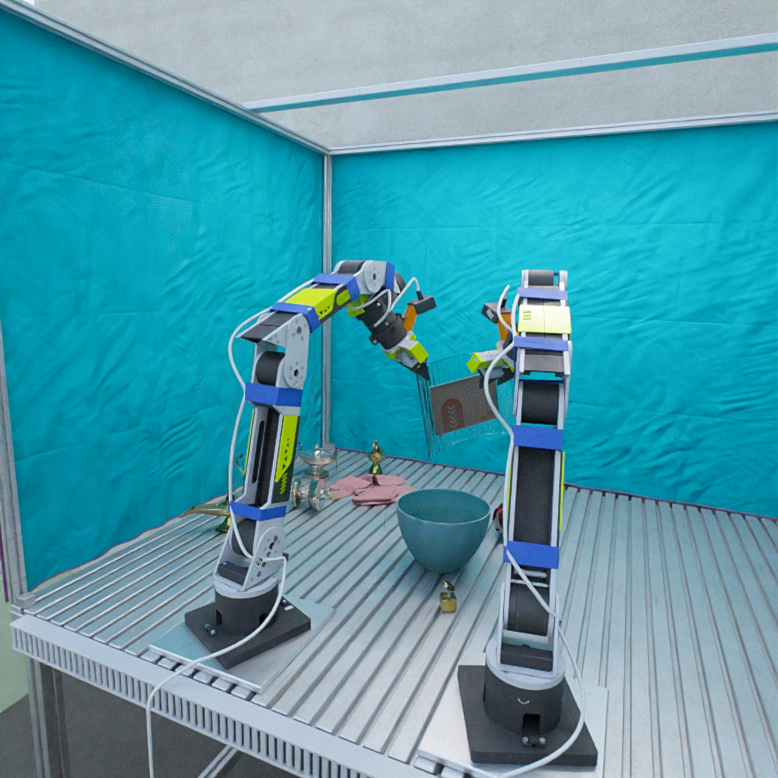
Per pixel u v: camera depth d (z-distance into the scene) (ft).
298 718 2.227
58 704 3.109
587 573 3.439
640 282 4.518
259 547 2.603
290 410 2.694
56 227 3.013
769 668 2.609
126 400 3.549
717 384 4.406
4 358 2.818
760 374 4.264
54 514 3.185
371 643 2.733
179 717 2.373
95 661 2.547
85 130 3.118
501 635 2.263
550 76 3.424
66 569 3.284
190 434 4.086
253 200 4.526
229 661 2.441
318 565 3.474
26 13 2.679
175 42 6.007
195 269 3.994
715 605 3.123
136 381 3.629
